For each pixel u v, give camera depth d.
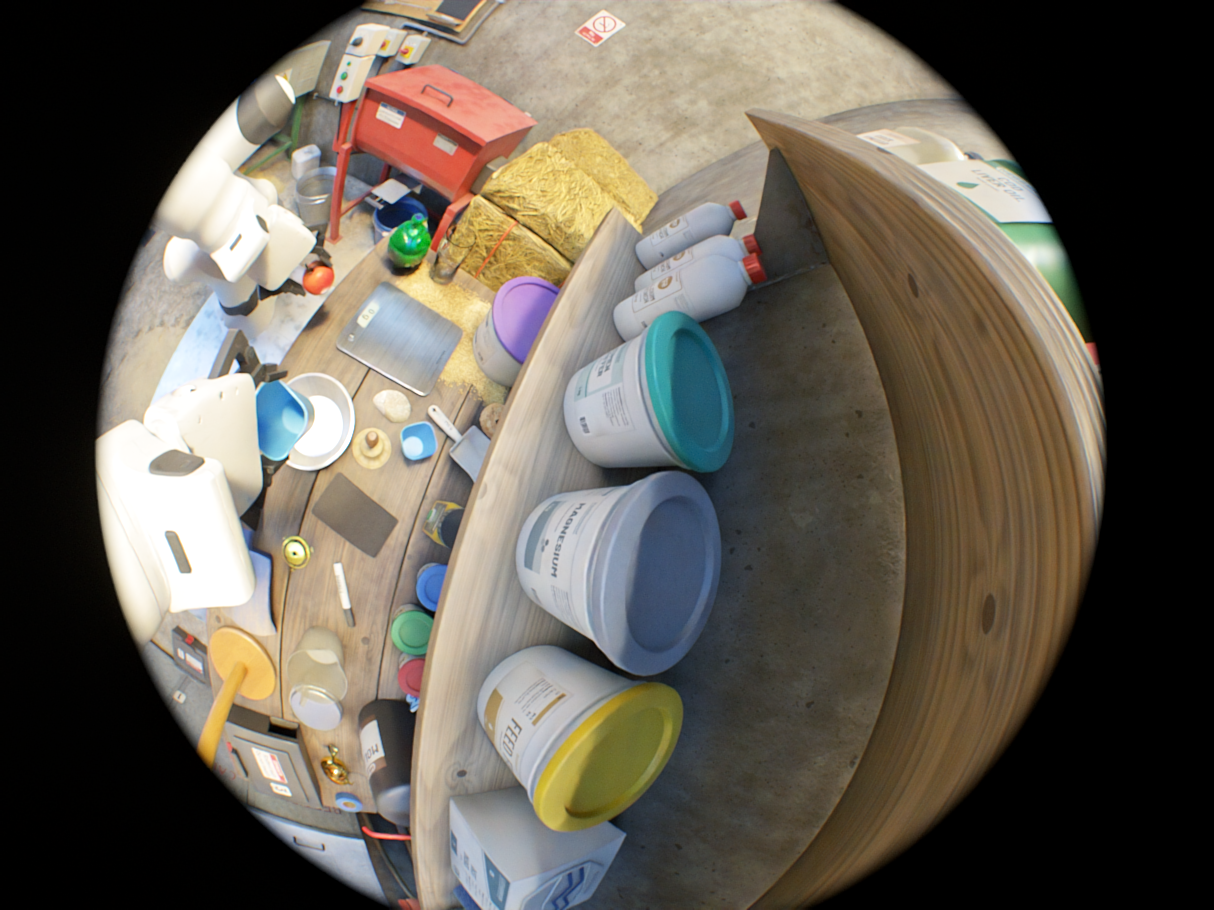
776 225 0.286
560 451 0.282
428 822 0.090
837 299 0.276
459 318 0.632
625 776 0.132
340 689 0.312
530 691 0.163
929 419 0.090
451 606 0.189
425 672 0.170
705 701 0.208
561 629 0.253
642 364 0.209
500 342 0.543
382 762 0.203
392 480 0.501
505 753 0.128
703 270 0.262
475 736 0.167
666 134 0.750
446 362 0.590
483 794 0.142
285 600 0.299
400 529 0.498
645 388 0.207
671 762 0.186
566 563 0.174
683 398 0.226
